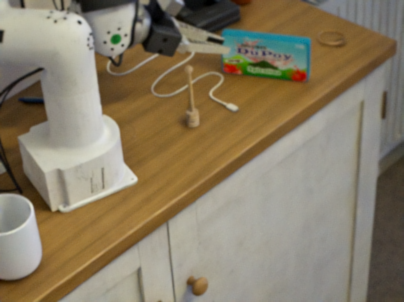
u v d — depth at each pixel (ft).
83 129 4.775
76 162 4.800
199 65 5.744
